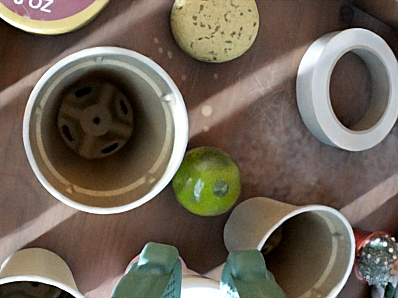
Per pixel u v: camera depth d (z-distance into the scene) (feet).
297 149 1.169
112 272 1.045
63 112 0.930
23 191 0.938
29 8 0.768
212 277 1.145
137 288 0.501
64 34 0.900
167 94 0.766
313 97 1.065
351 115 1.217
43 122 0.755
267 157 1.140
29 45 0.890
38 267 0.812
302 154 1.177
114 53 0.695
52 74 0.664
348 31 1.072
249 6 0.933
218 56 0.938
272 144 1.139
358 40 1.088
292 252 1.124
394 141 1.297
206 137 1.071
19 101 0.904
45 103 0.728
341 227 0.947
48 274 0.788
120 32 0.956
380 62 1.136
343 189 1.251
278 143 1.145
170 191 1.062
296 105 1.145
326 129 1.095
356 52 1.172
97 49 0.680
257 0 1.056
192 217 1.094
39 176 0.682
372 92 1.231
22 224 0.949
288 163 1.166
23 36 0.882
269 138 1.133
